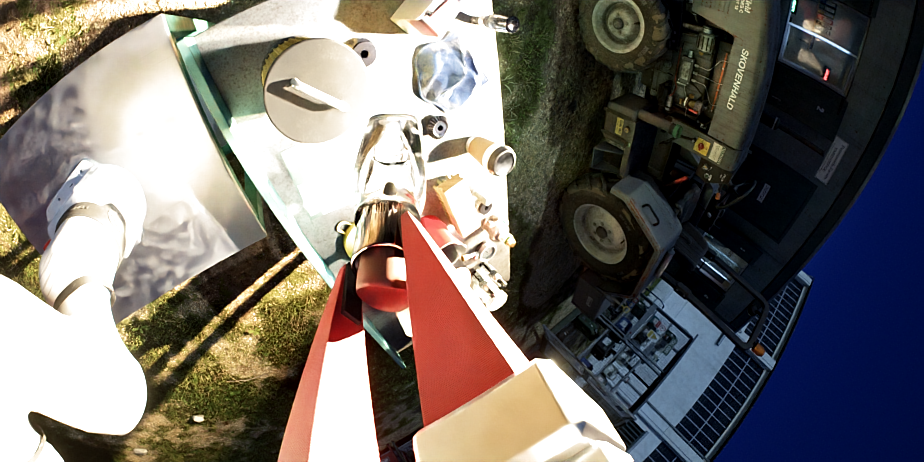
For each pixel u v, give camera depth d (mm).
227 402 1689
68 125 204
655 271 2099
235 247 523
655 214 1762
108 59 210
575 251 2737
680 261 2188
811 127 1830
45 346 100
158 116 313
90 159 256
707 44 1158
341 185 535
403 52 451
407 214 117
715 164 1499
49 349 103
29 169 169
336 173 515
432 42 466
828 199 2030
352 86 284
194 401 1476
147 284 424
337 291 107
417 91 511
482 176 735
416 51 462
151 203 370
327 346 81
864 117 1241
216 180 434
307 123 279
